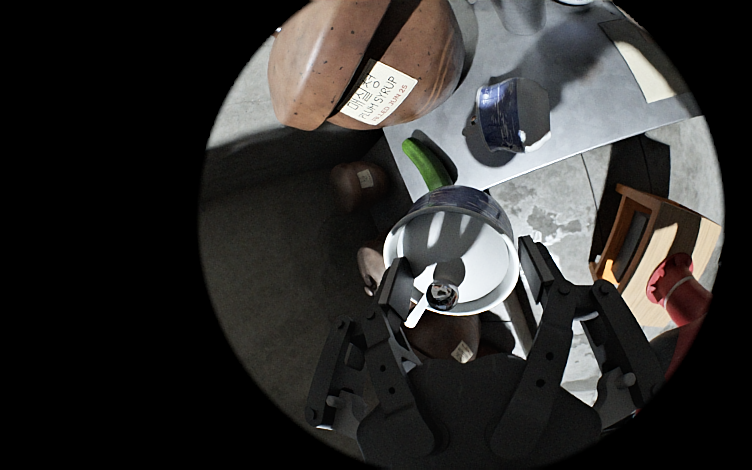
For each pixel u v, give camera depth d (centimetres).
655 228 30.0
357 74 10.6
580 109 19.3
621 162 56.1
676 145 37.5
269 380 24.6
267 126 30.3
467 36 21.3
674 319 19.2
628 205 49.6
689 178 37.3
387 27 8.3
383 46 9.5
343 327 6.3
